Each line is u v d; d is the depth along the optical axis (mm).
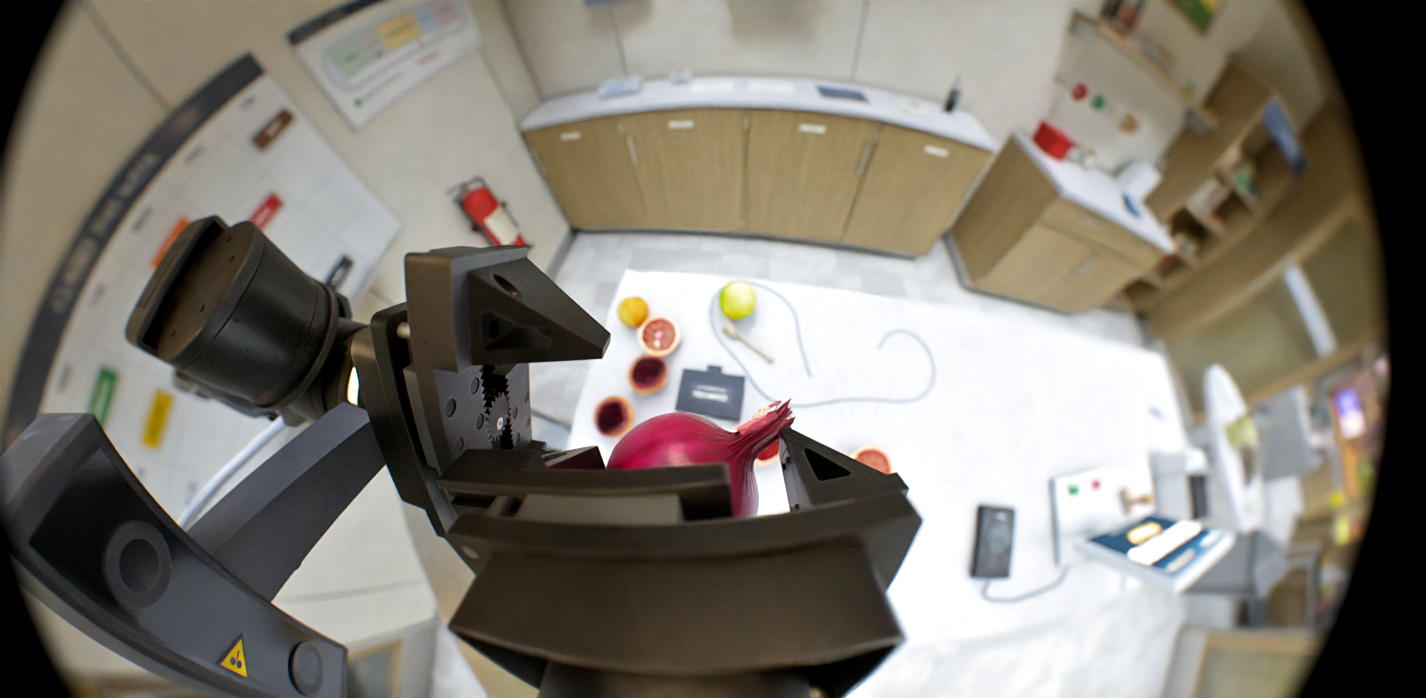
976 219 1313
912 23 720
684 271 1803
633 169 1479
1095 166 727
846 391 467
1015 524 293
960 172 990
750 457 119
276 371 52
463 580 454
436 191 964
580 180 1586
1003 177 1035
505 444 131
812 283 1651
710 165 1376
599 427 457
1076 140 662
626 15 973
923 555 328
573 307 102
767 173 1347
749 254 1802
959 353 460
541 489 64
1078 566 223
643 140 1303
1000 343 451
